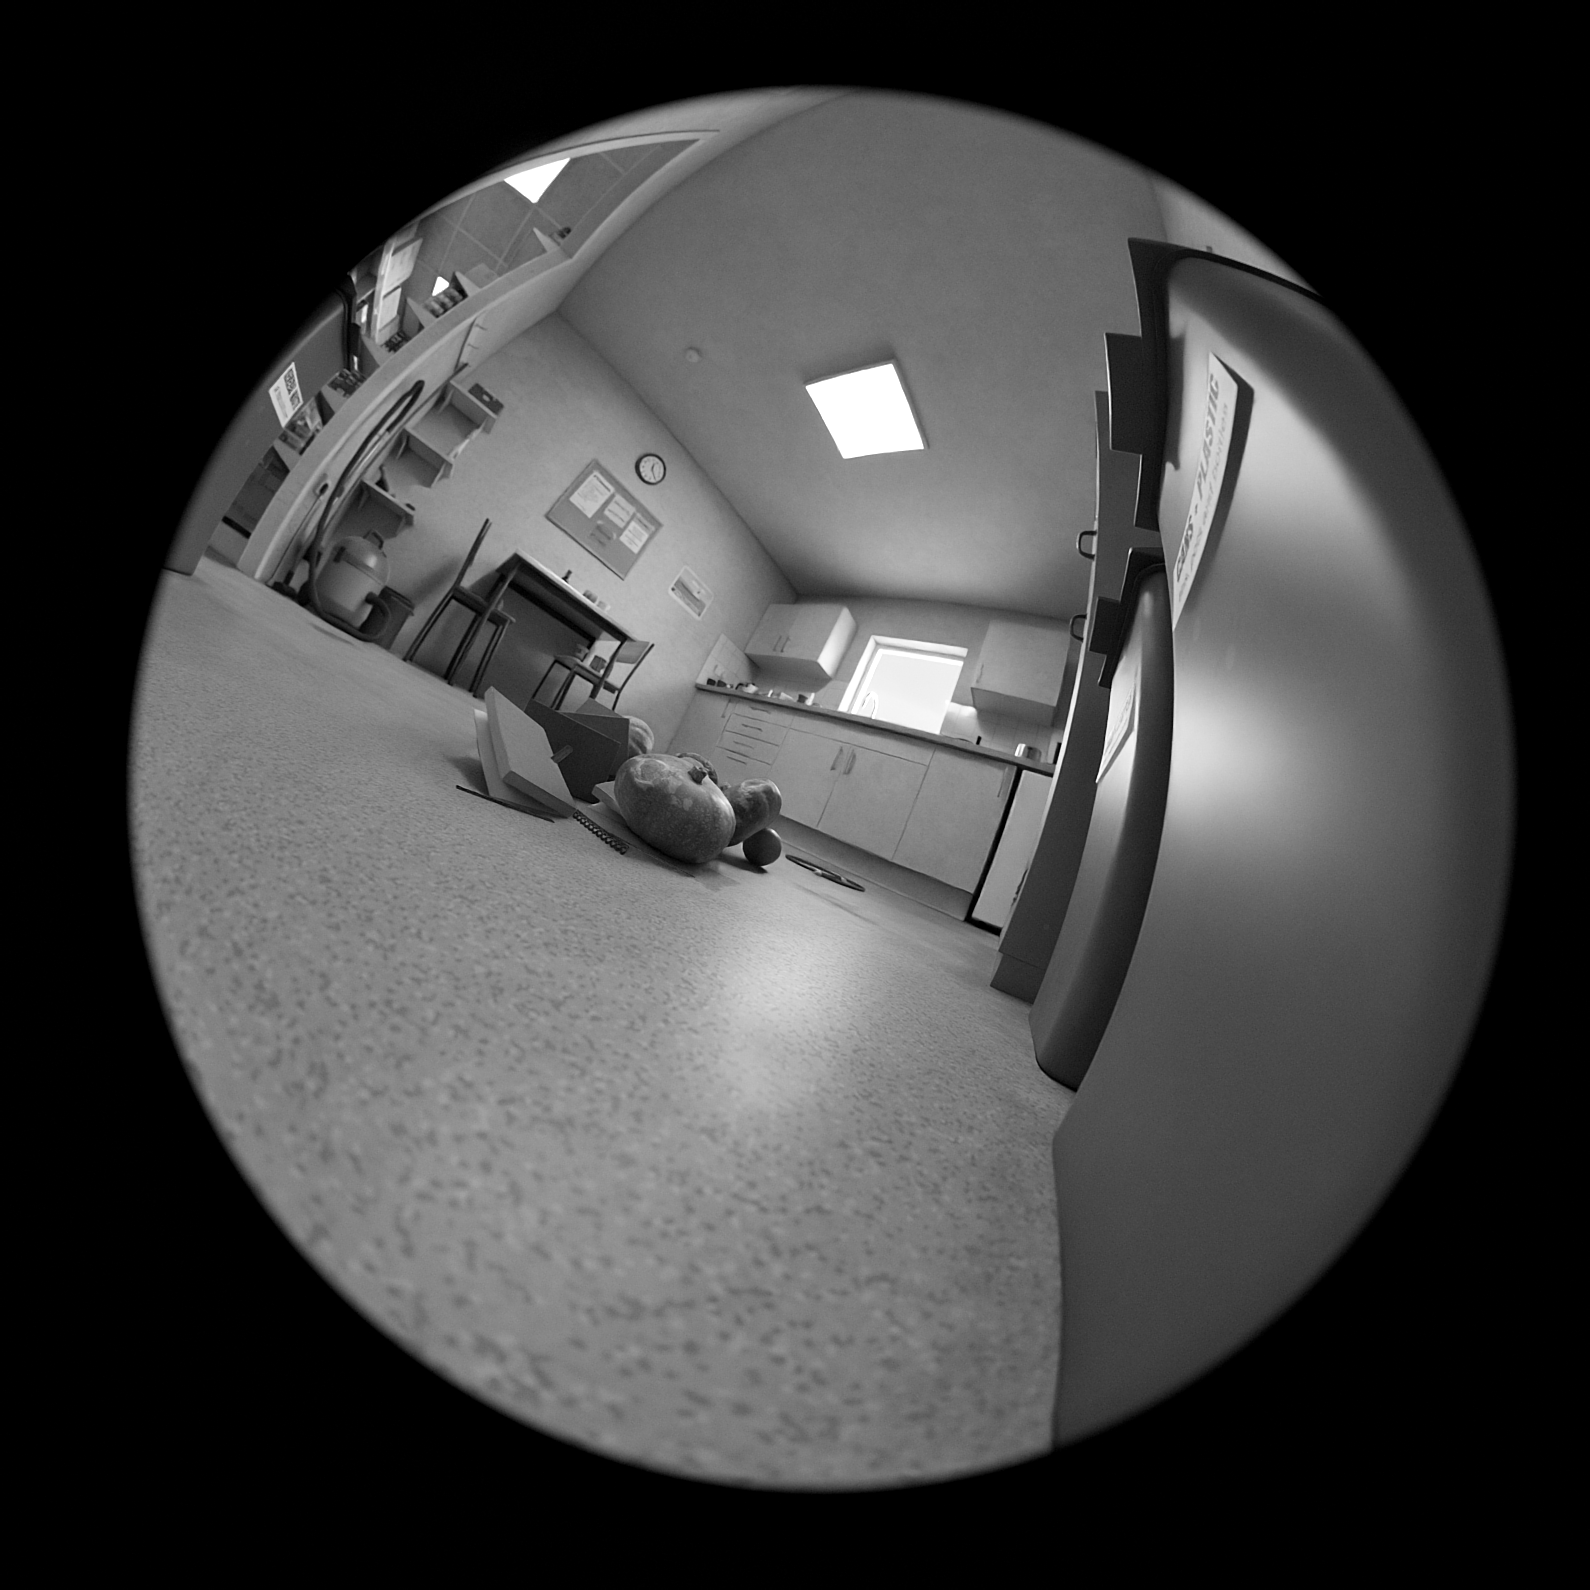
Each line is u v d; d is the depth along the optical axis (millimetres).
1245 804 77
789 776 2600
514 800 333
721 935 287
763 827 730
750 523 3103
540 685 2075
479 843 199
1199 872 100
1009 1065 221
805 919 481
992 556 2423
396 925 87
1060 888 483
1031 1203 83
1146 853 219
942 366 1226
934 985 392
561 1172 52
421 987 74
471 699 1269
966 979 481
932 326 1015
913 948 578
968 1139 124
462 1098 52
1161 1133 54
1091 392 989
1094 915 247
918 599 3306
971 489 1954
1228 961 64
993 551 2373
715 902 374
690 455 2402
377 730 238
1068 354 865
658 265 776
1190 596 140
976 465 1765
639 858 397
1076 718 537
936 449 1772
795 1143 100
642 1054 114
